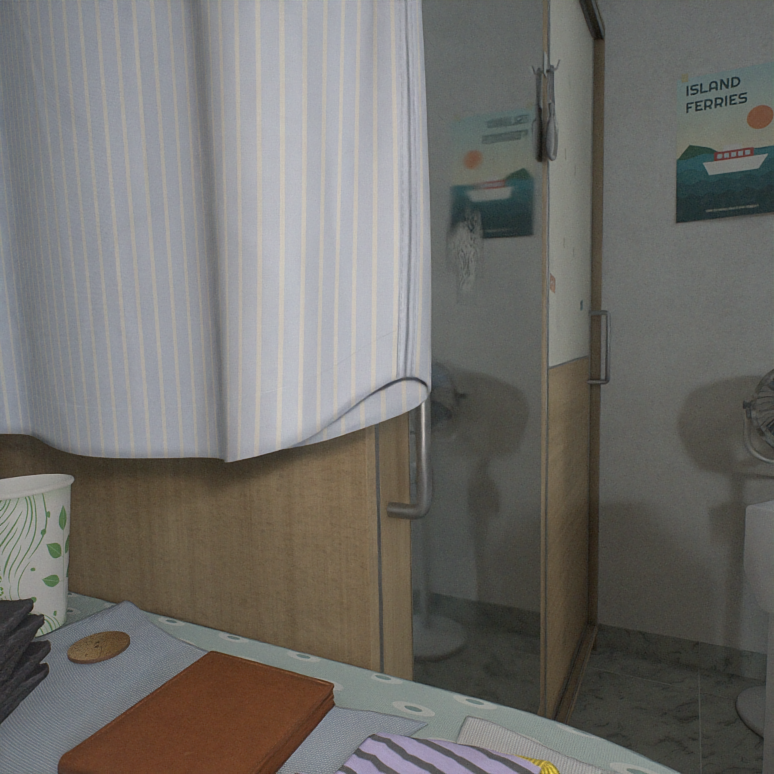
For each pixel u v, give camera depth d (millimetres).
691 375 1878
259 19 289
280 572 603
